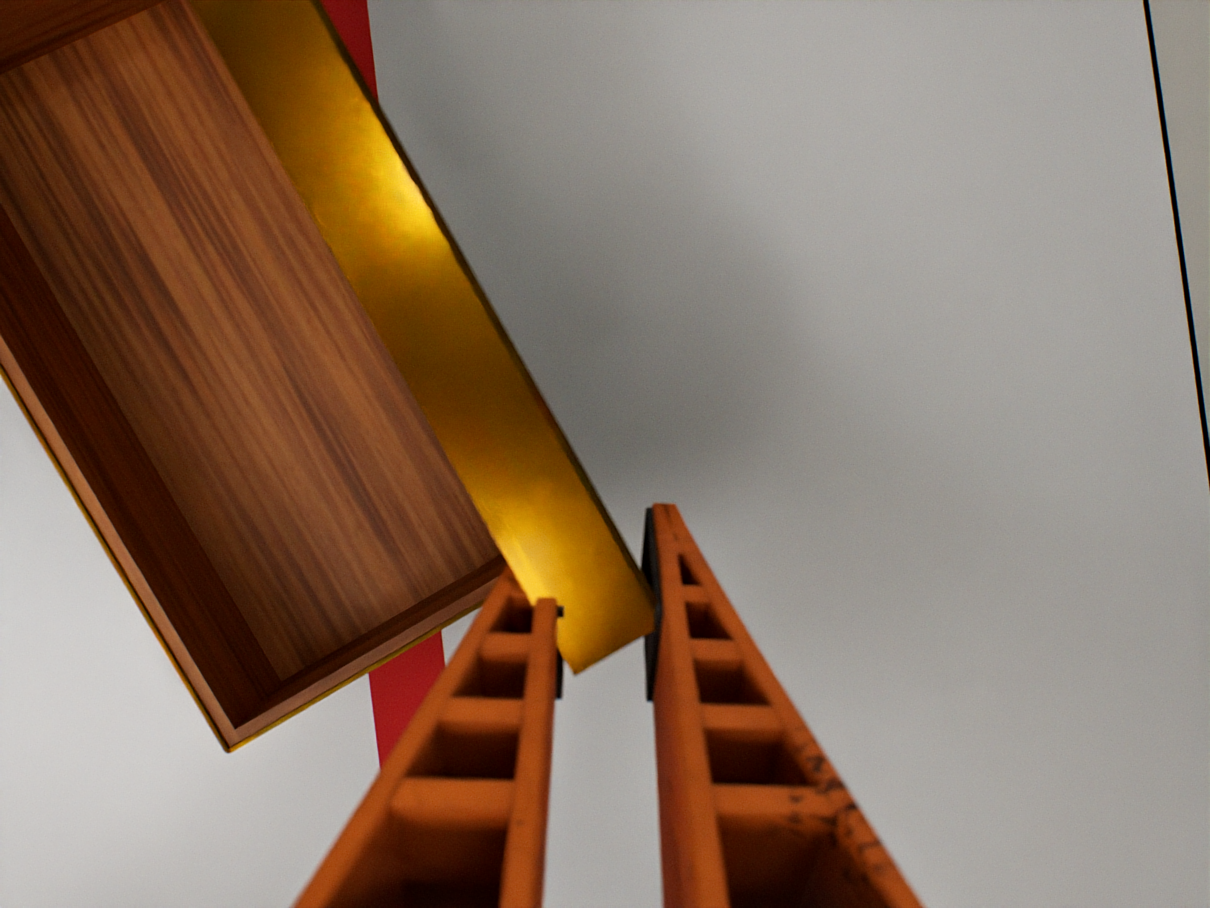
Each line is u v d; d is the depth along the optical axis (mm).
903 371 269
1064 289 279
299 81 105
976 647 270
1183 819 280
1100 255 281
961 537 270
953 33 275
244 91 105
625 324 255
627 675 252
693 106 260
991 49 277
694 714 91
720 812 80
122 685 230
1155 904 278
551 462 109
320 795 237
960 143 274
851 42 269
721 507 258
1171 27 278
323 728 238
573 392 252
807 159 266
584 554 109
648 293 256
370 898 78
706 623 112
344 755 239
